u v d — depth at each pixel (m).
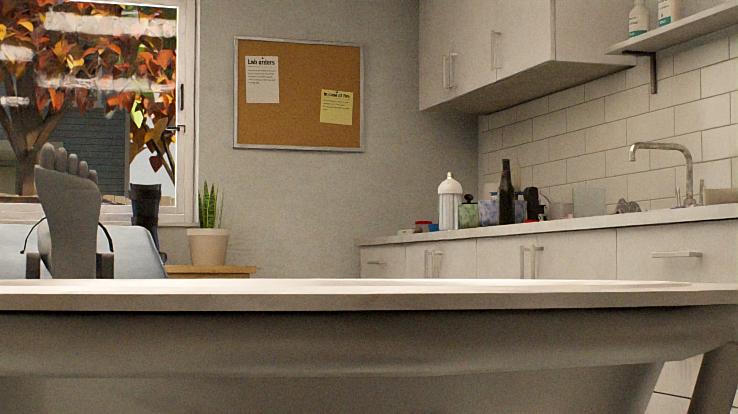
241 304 0.230
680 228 2.559
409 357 0.249
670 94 3.681
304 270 4.966
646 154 3.814
